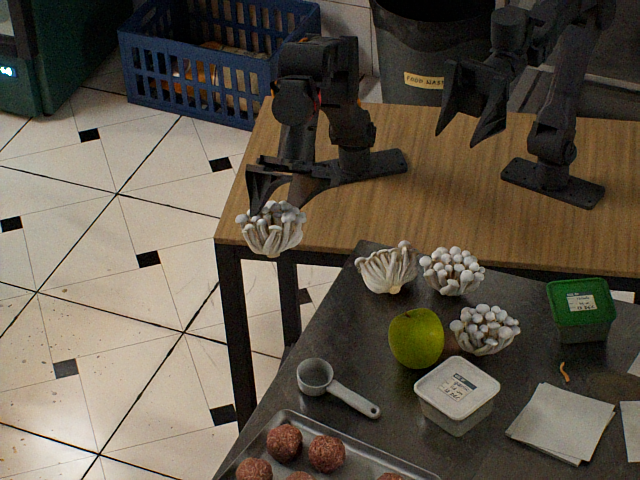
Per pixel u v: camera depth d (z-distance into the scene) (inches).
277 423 93.57
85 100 183.75
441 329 95.54
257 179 92.59
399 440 92.30
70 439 140.58
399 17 153.36
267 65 168.99
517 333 95.48
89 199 168.54
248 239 93.68
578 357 96.94
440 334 95.29
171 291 155.93
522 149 116.77
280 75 92.10
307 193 94.01
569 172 114.25
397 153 116.52
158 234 163.15
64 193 169.64
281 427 91.01
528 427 92.09
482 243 108.41
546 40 98.48
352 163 113.82
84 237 163.43
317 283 155.72
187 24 188.83
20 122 180.94
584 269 105.91
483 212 111.10
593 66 145.27
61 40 177.18
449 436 92.32
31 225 165.53
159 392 144.79
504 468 87.00
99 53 186.51
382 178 114.84
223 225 111.51
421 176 114.79
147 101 181.24
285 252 110.28
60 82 179.24
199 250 160.74
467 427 92.13
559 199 111.65
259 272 157.51
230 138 175.98
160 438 140.16
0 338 151.73
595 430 91.57
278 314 152.42
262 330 150.74
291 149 91.80
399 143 118.16
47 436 141.00
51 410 143.60
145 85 179.67
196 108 178.33
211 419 141.72
